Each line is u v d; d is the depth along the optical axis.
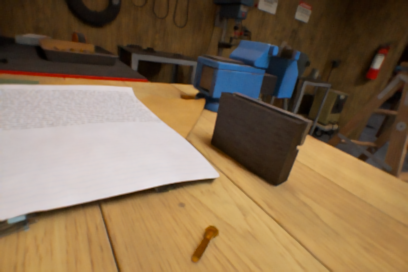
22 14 1.575
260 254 0.181
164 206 0.212
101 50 0.993
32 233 0.160
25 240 0.155
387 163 1.304
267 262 0.175
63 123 0.309
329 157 0.400
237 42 2.655
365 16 3.270
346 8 3.469
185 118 0.437
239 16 2.027
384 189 0.325
